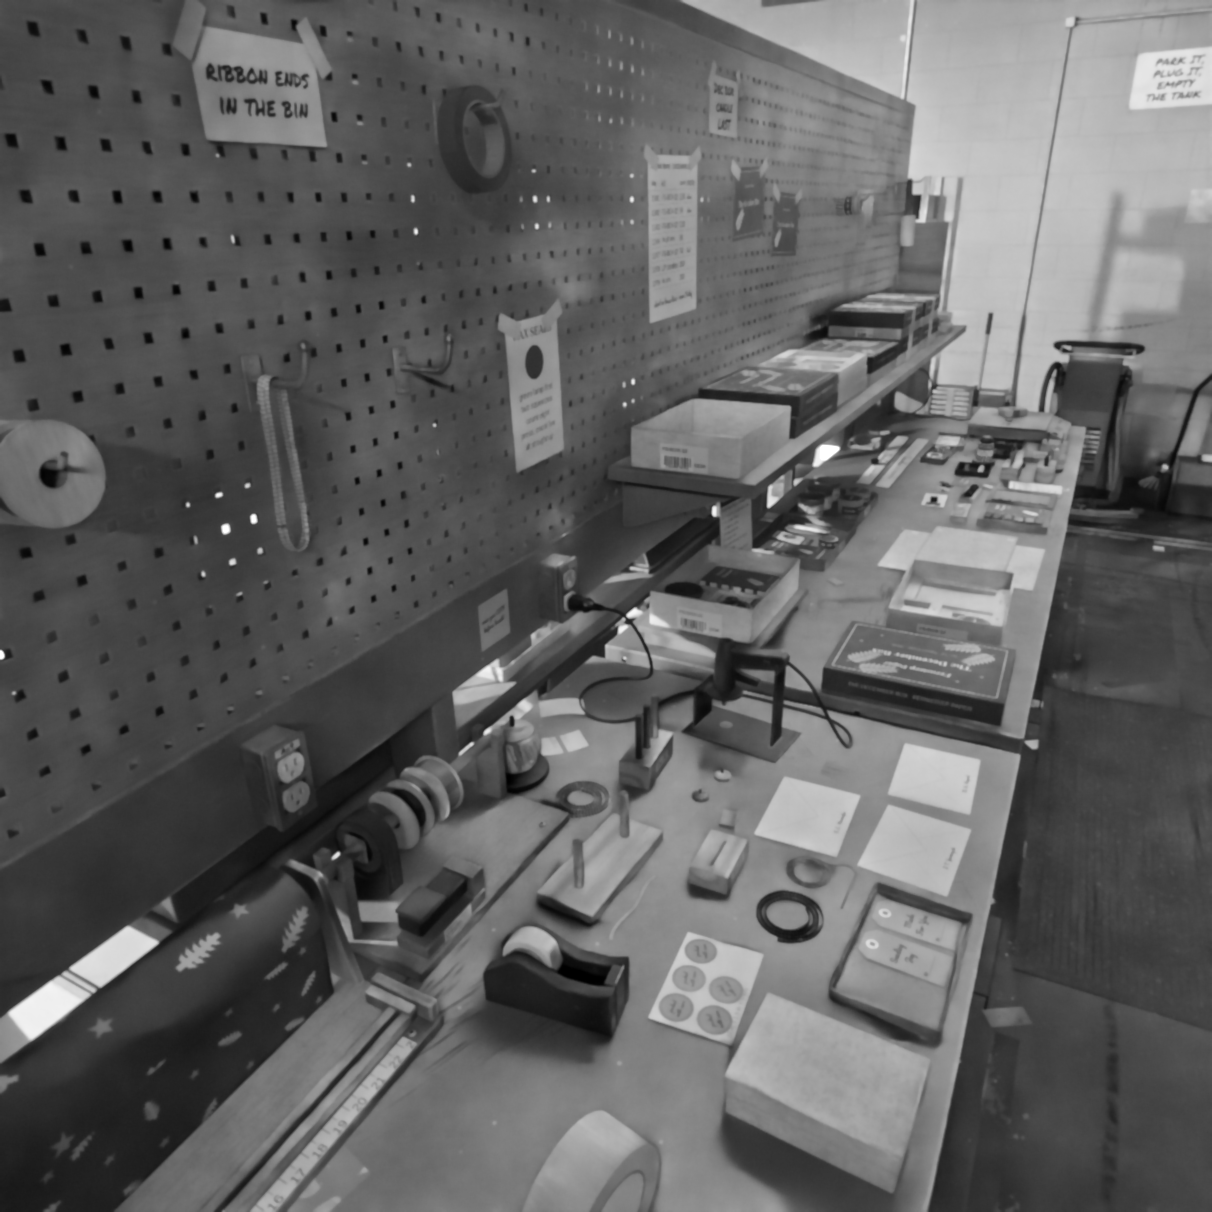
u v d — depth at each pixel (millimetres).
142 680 846
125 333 771
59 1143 679
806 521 2340
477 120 1126
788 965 991
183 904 1098
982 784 1293
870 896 1065
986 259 5821
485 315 1212
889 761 1351
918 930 1029
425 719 1286
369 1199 763
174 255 798
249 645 953
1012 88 5421
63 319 723
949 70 5537
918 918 1046
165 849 903
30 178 683
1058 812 2657
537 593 1464
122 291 762
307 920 884
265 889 875
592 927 1048
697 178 1721
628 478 1588
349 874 985
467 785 1287
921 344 2819
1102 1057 1902
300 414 958
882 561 2100
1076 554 4612
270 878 887
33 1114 672
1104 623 3855
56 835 796
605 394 1550
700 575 1855
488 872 1117
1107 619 3891
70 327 729
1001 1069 1879
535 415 1363
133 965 792
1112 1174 1673
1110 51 5141
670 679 1596
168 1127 769
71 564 765
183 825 917
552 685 2321
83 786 812
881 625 1787
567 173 1325
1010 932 2231
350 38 940
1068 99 5314
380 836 1011
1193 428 5629
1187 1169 1679
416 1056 890
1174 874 2405
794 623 1802
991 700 1428
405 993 921
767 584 1797
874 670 1526
